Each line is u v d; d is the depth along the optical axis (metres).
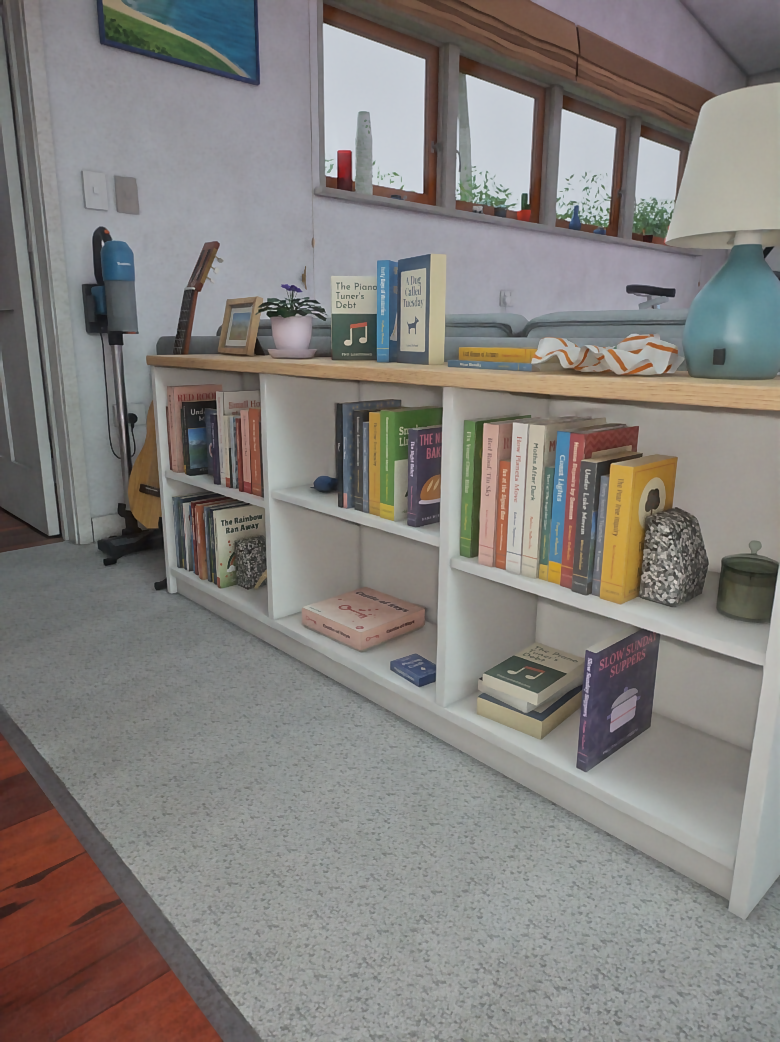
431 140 3.477
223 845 1.062
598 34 4.014
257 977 0.844
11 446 2.859
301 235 2.967
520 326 1.603
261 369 1.534
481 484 1.162
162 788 1.195
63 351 2.413
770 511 1.079
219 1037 0.772
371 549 1.799
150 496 2.256
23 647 1.732
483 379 1.090
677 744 1.180
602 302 4.534
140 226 2.521
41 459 2.590
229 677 1.583
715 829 0.977
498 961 0.867
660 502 1.038
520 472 1.104
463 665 1.309
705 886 0.984
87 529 2.581
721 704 1.186
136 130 2.452
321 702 1.476
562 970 0.855
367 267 3.228
